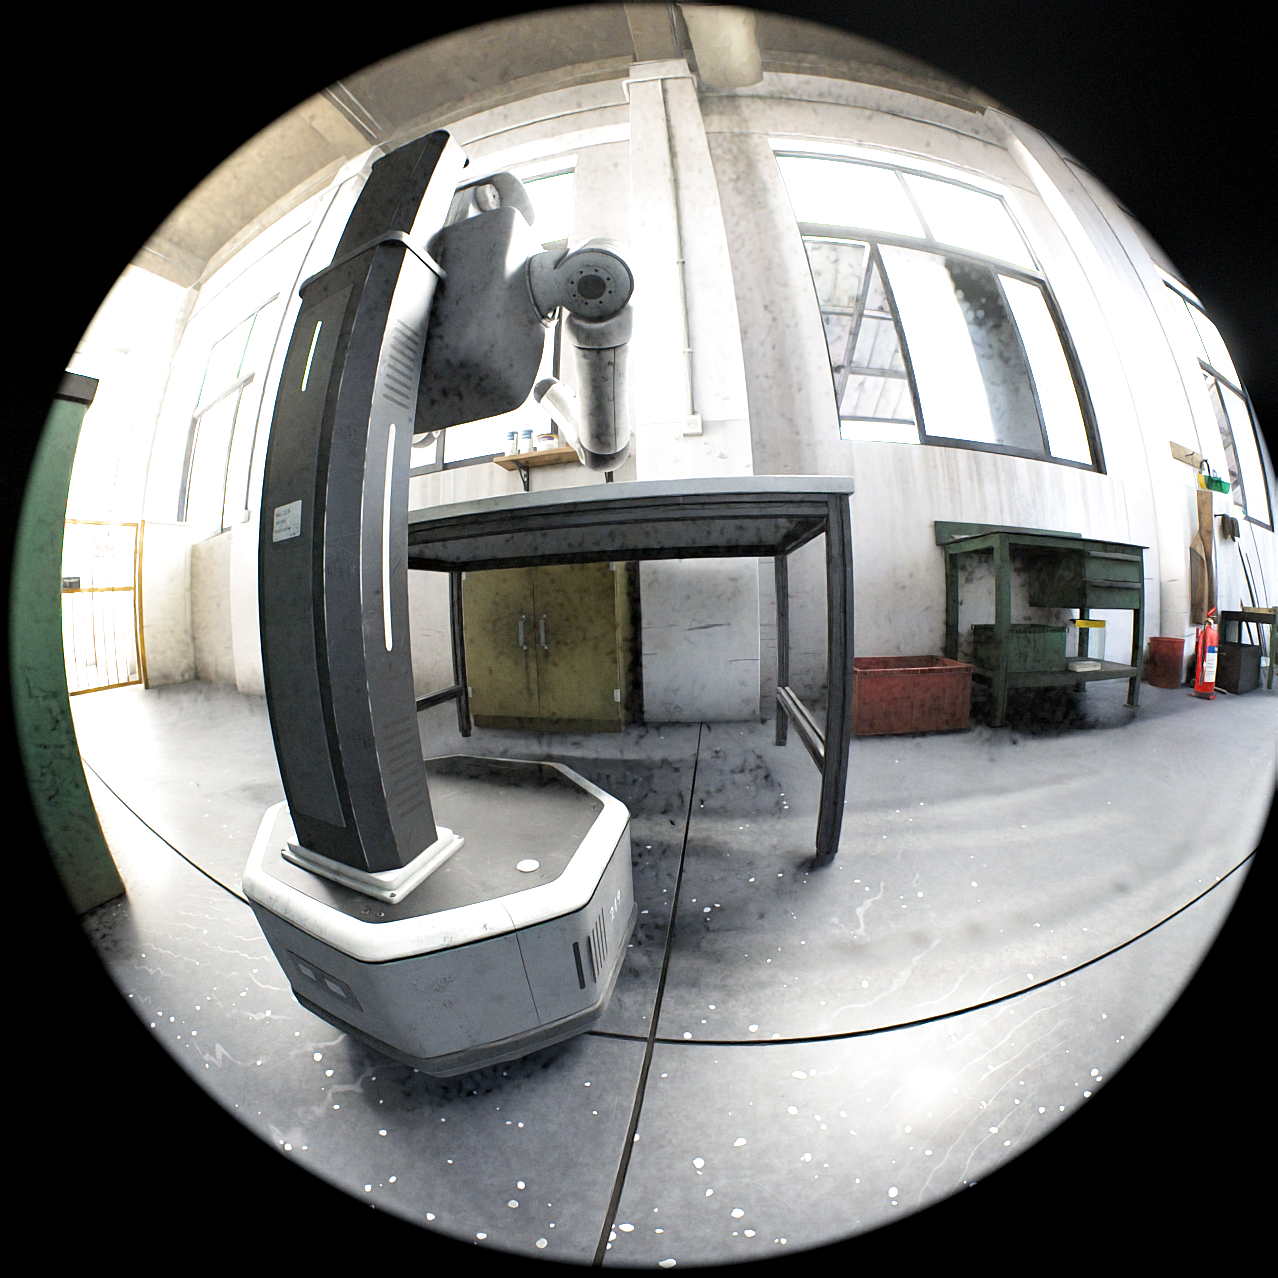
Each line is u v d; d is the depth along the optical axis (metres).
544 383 0.893
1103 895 0.420
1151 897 0.341
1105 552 1.278
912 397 1.998
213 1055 0.172
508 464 2.100
